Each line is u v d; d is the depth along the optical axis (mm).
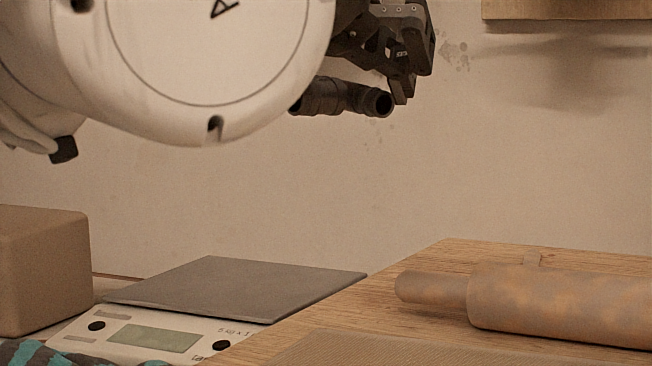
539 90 1163
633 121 1123
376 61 775
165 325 1112
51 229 1232
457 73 1202
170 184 1403
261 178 1339
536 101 1166
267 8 414
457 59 1199
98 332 1118
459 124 1210
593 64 1133
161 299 1153
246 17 411
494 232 1212
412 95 826
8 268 1189
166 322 1117
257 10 413
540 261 1115
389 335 918
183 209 1400
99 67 393
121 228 1450
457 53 1198
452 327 932
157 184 1412
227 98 413
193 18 403
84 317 1151
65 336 1120
